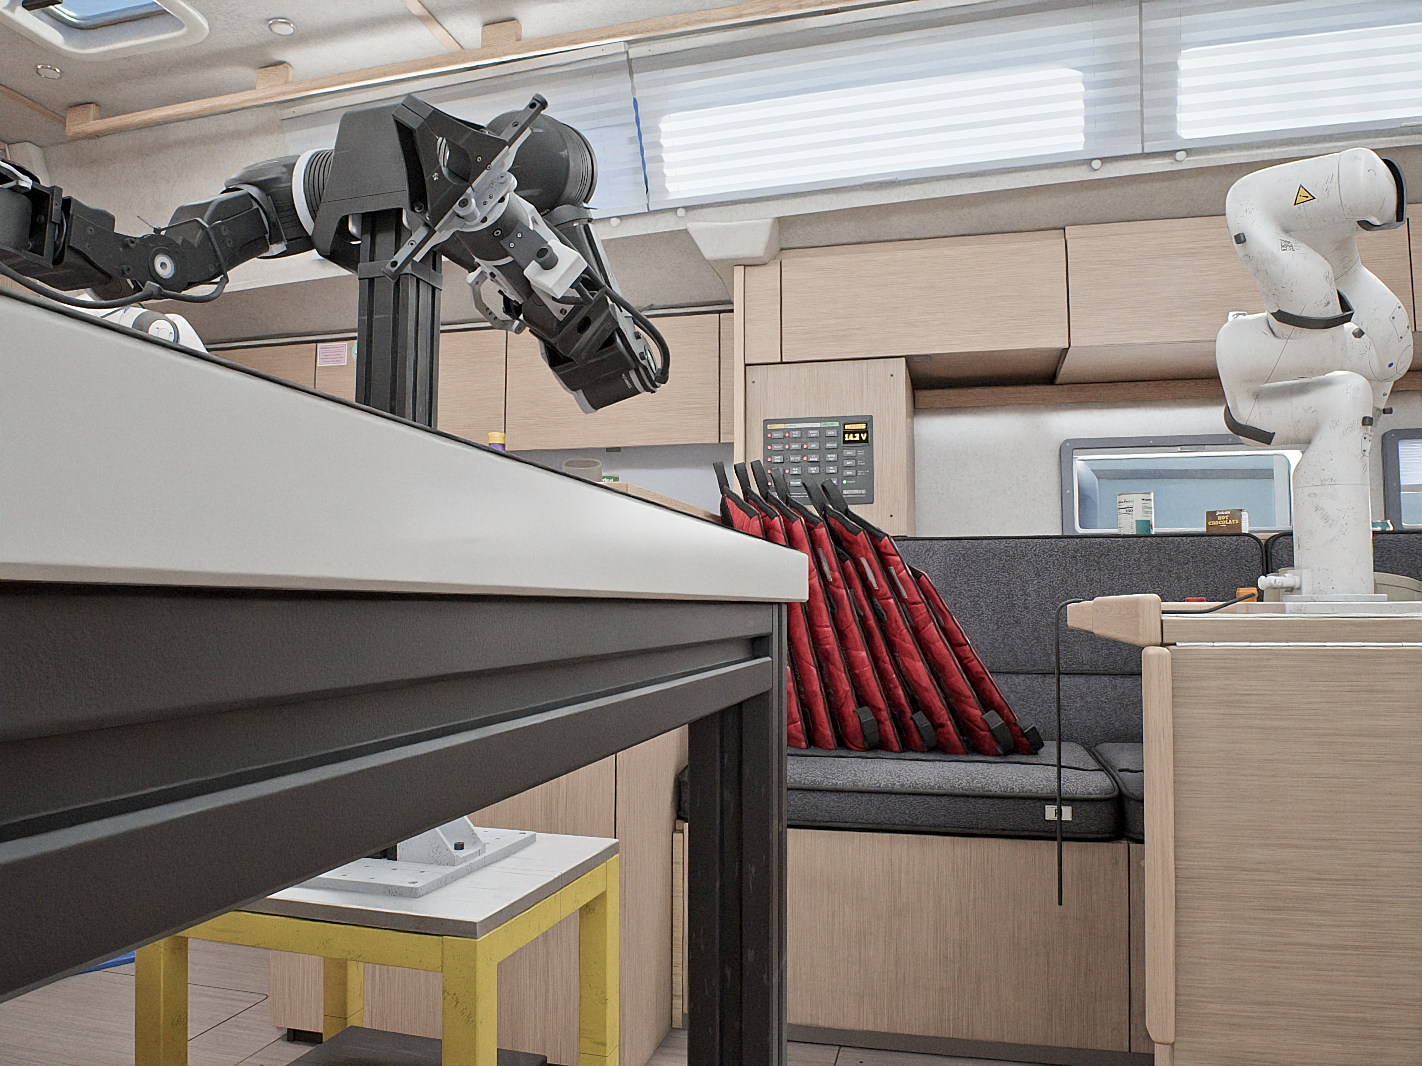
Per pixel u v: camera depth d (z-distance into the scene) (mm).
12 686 102
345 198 1037
